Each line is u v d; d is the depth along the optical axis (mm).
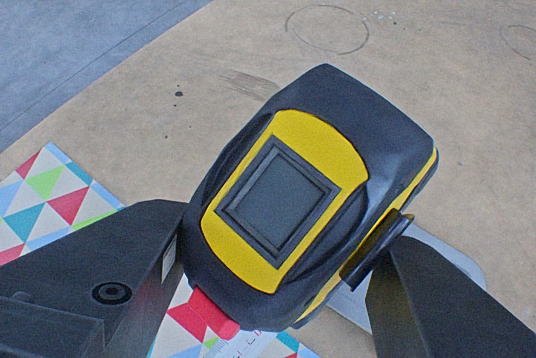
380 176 109
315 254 114
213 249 123
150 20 2012
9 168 392
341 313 297
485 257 346
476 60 485
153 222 126
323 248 114
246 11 526
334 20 518
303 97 118
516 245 352
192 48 486
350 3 540
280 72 464
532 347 90
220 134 416
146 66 469
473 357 85
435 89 455
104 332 80
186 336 309
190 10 2054
